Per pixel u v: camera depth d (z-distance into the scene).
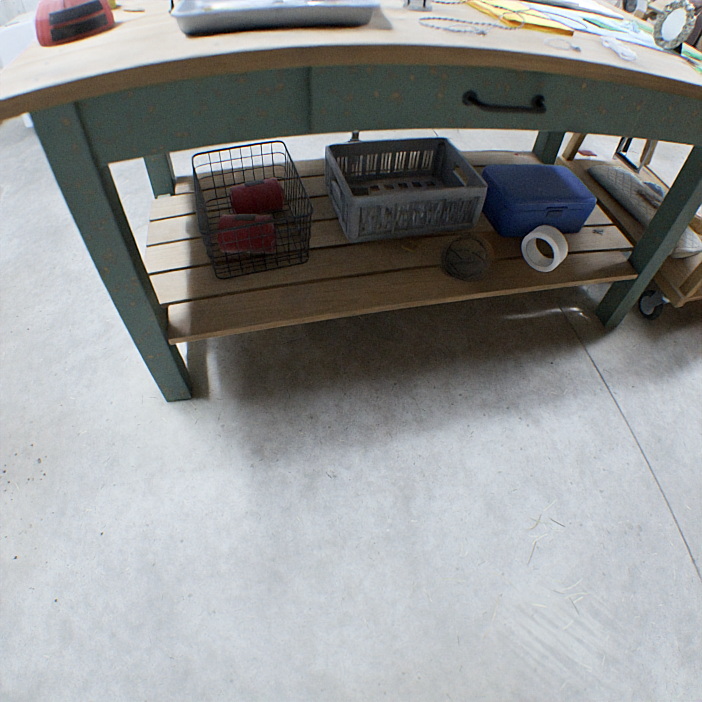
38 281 1.312
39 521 0.877
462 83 0.573
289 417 1.074
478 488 0.987
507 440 1.060
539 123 0.649
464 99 0.592
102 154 0.554
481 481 0.997
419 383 1.146
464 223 1.130
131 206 1.547
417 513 0.950
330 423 1.070
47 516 0.886
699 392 1.165
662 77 0.560
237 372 1.141
